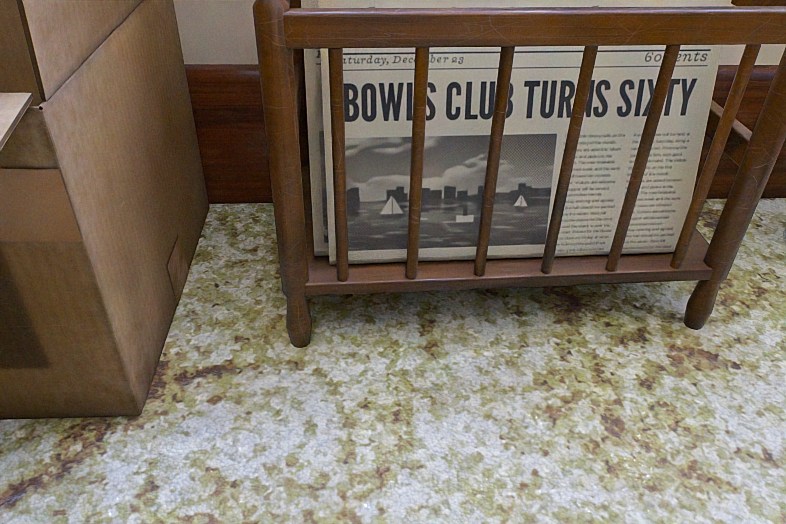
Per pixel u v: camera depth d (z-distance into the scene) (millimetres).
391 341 543
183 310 570
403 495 426
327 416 477
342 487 430
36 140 340
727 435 470
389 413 481
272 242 656
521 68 460
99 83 404
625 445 461
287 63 392
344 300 585
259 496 423
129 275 452
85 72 383
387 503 421
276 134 417
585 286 608
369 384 504
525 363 525
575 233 517
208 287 596
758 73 664
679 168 502
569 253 524
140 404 471
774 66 667
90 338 425
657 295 599
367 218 496
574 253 525
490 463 447
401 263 520
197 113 650
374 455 451
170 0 563
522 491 430
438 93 462
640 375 517
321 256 525
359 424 472
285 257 476
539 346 541
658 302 591
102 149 407
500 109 424
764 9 399
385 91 458
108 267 414
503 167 489
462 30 389
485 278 507
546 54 458
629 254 535
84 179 379
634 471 444
